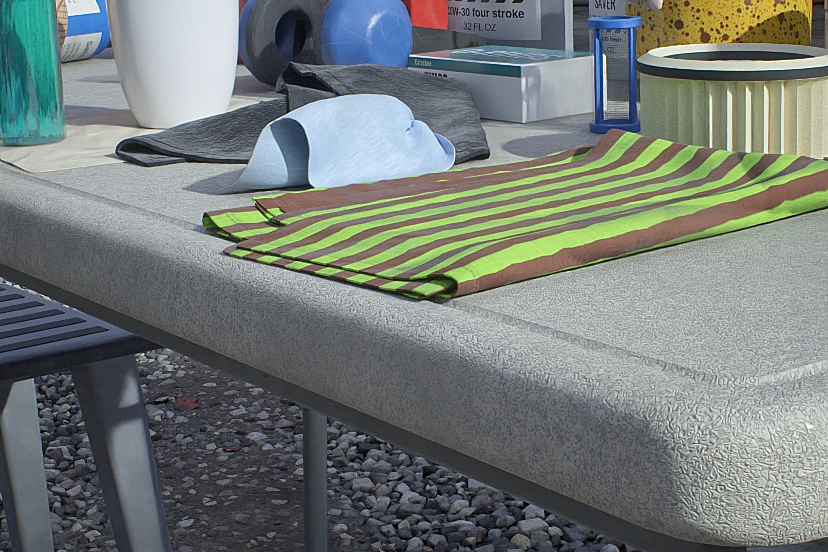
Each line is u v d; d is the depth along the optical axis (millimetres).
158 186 854
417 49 1187
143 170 905
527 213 702
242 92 1231
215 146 941
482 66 1037
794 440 465
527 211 706
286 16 1269
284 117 799
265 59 1215
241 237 711
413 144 888
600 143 831
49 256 816
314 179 821
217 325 683
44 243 819
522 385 524
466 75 1051
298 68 1020
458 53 1089
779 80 805
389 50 1160
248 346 664
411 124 900
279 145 813
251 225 730
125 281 749
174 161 921
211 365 772
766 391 481
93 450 1879
